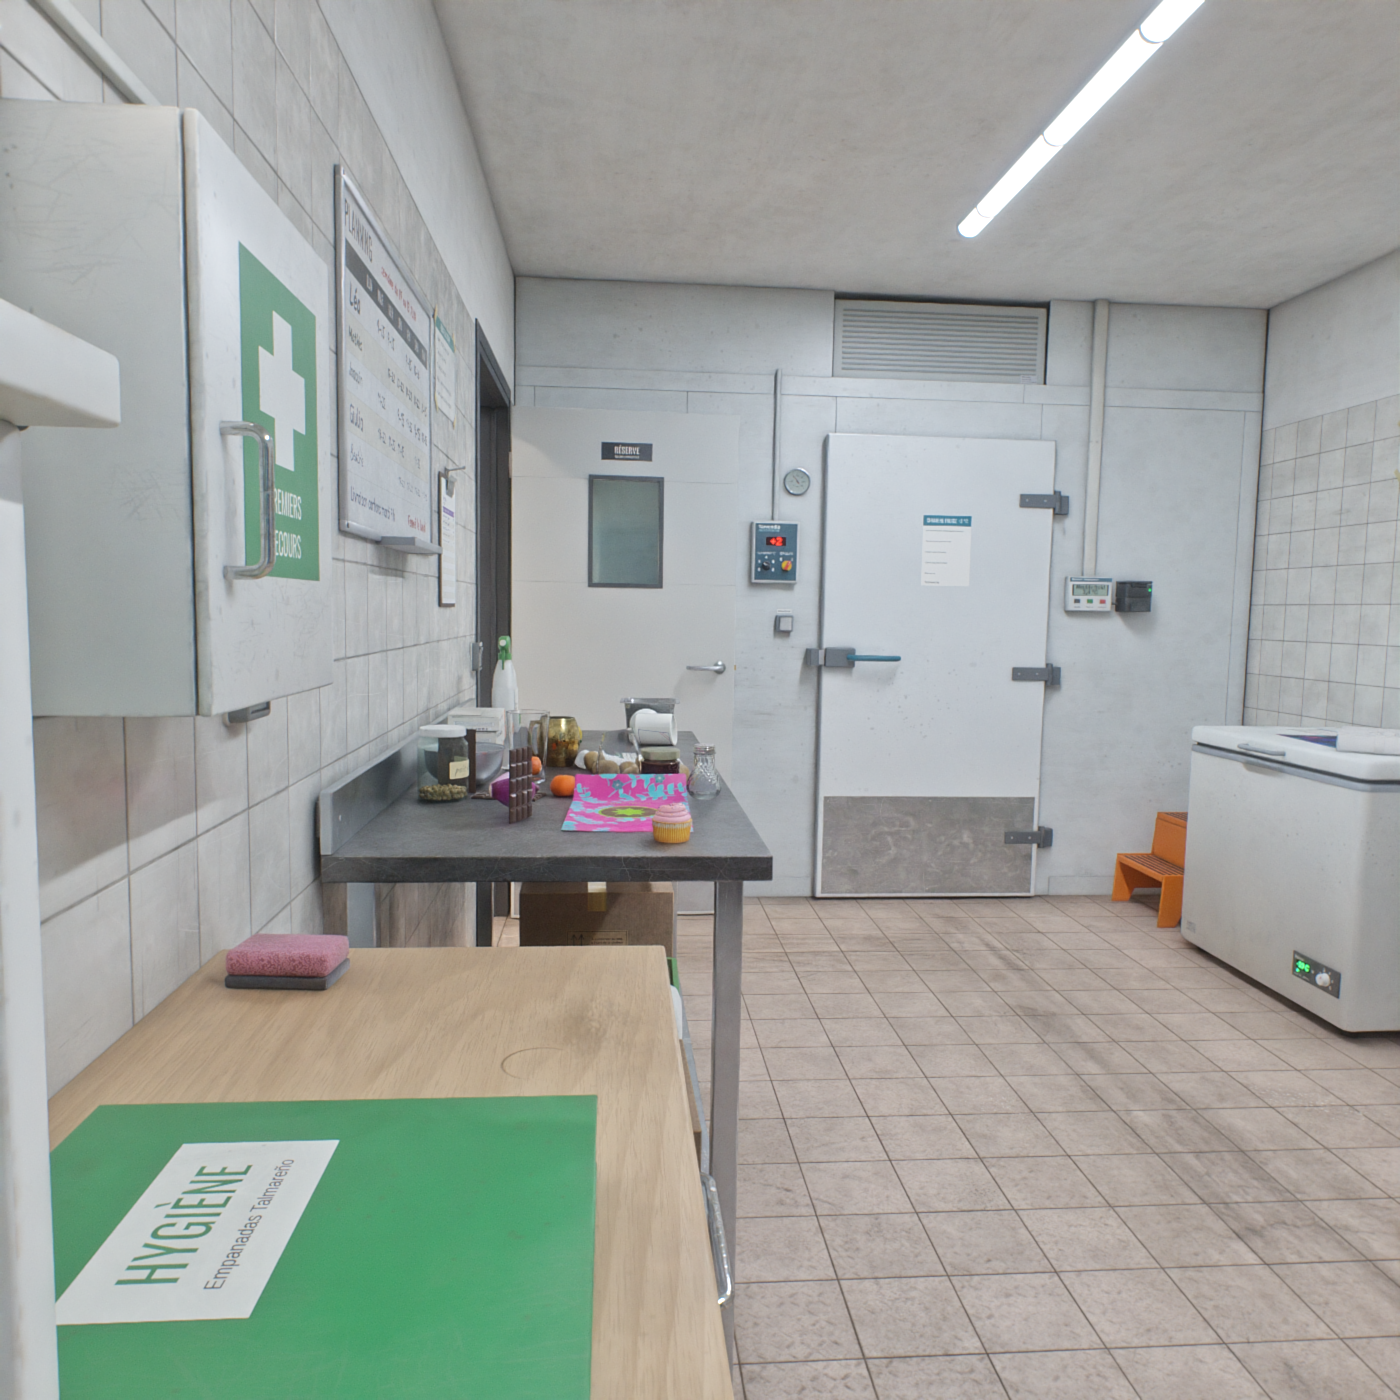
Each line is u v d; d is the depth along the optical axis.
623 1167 0.704
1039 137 2.957
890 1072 2.899
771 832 4.641
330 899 1.581
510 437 4.174
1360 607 4.034
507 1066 0.856
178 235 0.697
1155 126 2.924
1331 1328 1.883
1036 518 4.540
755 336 4.447
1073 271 4.164
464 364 2.930
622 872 1.513
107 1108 0.670
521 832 1.650
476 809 1.830
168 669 0.722
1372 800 3.080
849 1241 2.117
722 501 4.207
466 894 3.080
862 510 4.475
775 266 4.168
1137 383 4.601
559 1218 0.558
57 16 0.773
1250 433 4.653
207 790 1.095
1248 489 4.676
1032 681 4.606
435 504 2.476
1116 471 4.619
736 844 1.592
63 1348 0.455
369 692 1.821
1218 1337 1.853
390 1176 0.596
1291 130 2.933
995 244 3.877
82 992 0.839
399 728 2.082
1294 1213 2.245
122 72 0.864
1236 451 4.656
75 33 0.796
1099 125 2.924
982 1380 1.739
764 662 4.569
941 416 4.534
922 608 4.535
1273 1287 1.995
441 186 2.514
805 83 2.721
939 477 4.489
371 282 1.779
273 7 1.278
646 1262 0.602
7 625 0.254
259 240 0.813
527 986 1.037
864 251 3.977
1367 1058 3.049
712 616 4.244
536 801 1.915
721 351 4.441
